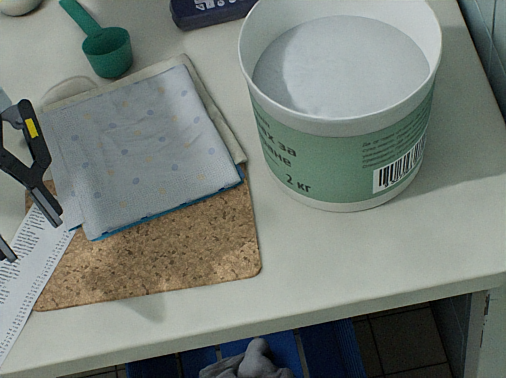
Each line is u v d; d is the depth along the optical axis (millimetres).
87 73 1407
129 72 1402
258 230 1261
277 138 1200
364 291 1208
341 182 1216
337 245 1242
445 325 1964
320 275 1223
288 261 1236
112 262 1248
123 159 1303
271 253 1243
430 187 1273
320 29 1268
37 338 1208
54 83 1402
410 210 1259
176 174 1286
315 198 1250
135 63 1410
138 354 1208
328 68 1235
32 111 1067
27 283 1241
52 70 1414
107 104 1348
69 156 1315
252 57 1238
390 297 1209
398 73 1222
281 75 1234
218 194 1286
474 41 1426
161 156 1300
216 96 1370
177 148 1305
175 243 1255
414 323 2033
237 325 1200
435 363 1988
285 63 1243
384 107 1198
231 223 1263
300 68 1236
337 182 1217
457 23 1403
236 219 1266
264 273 1230
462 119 1322
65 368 1204
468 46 1382
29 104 1067
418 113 1180
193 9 1422
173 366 2011
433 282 1207
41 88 1400
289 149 1199
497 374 1410
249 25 1218
